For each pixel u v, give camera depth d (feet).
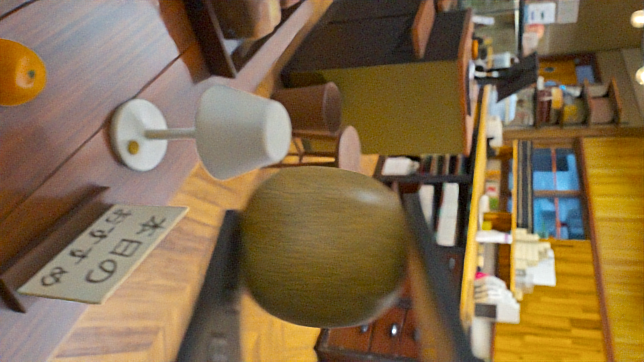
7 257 1.283
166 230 1.383
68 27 1.447
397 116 7.934
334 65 7.804
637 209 12.928
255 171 7.342
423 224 0.420
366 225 0.422
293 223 0.411
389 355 9.049
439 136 7.958
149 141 1.713
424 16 7.481
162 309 5.444
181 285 5.749
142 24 1.731
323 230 0.409
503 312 10.927
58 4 1.414
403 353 9.031
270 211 0.420
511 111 15.469
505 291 11.054
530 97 17.456
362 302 0.422
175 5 1.896
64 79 1.437
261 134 1.439
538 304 11.347
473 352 0.293
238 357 0.428
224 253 0.409
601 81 17.830
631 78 17.516
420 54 7.262
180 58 1.929
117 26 1.624
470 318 9.534
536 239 12.036
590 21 18.874
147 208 1.507
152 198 1.793
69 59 1.452
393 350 9.124
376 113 8.012
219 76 2.113
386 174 13.192
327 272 0.402
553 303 11.281
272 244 0.409
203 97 1.479
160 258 5.400
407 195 0.467
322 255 0.402
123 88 1.652
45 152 1.382
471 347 0.297
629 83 17.410
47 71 1.384
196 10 1.937
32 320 1.353
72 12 1.459
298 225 0.409
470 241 10.623
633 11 18.225
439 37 7.735
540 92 16.405
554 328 10.806
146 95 1.756
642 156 14.398
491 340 10.906
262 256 0.410
